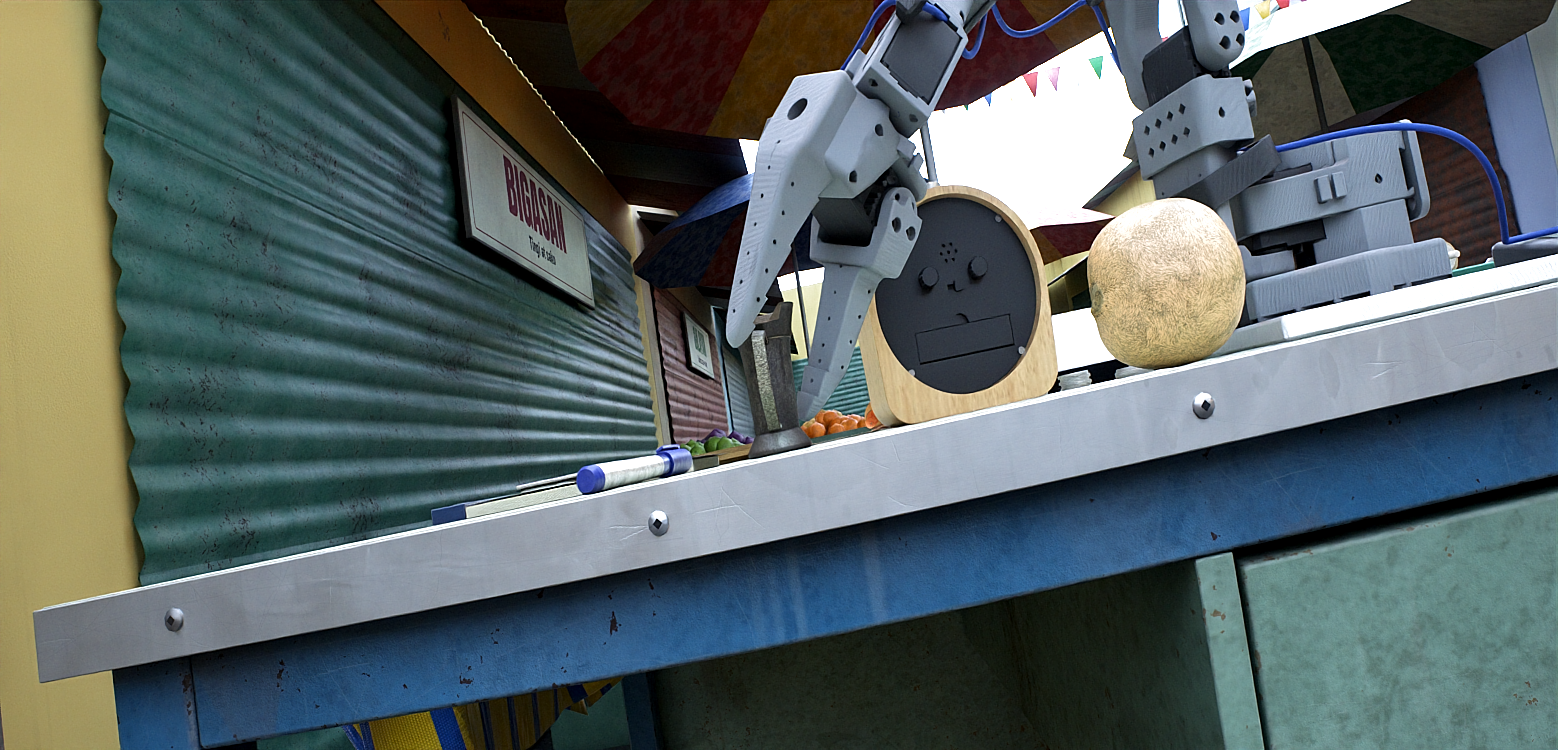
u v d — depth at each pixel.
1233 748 0.227
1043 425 0.221
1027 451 0.221
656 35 2.903
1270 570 0.230
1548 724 0.221
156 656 0.237
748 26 3.210
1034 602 0.442
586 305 4.609
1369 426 0.228
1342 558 0.228
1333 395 0.216
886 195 0.333
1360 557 0.228
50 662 0.240
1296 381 0.217
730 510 0.226
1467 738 0.223
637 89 3.053
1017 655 0.509
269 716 0.248
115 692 0.252
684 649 0.239
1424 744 0.223
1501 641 0.223
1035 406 0.222
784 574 0.239
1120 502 0.232
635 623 0.241
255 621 0.235
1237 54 0.369
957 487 0.222
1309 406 0.216
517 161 3.735
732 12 3.091
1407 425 0.227
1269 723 0.228
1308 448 0.229
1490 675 0.223
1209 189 0.368
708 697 0.849
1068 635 0.381
